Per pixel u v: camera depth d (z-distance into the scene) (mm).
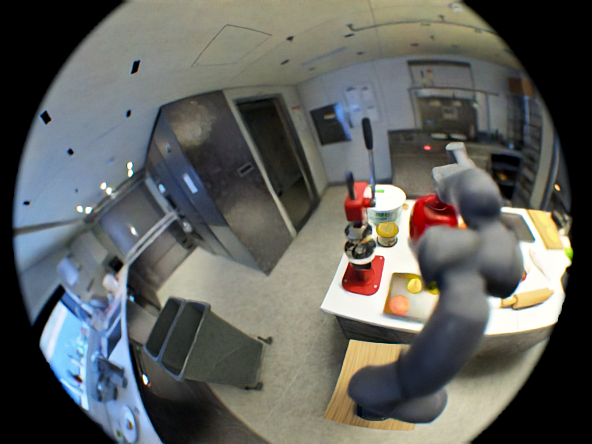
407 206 805
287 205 3353
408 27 384
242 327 1491
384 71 1396
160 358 519
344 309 561
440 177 318
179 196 1821
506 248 89
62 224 523
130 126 700
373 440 309
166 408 328
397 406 132
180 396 546
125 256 2385
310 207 2946
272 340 1287
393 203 696
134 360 531
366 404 169
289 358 1100
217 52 549
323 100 2191
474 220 147
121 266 2099
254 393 875
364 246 524
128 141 875
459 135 1235
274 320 1462
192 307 874
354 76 1673
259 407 756
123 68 199
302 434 502
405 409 118
